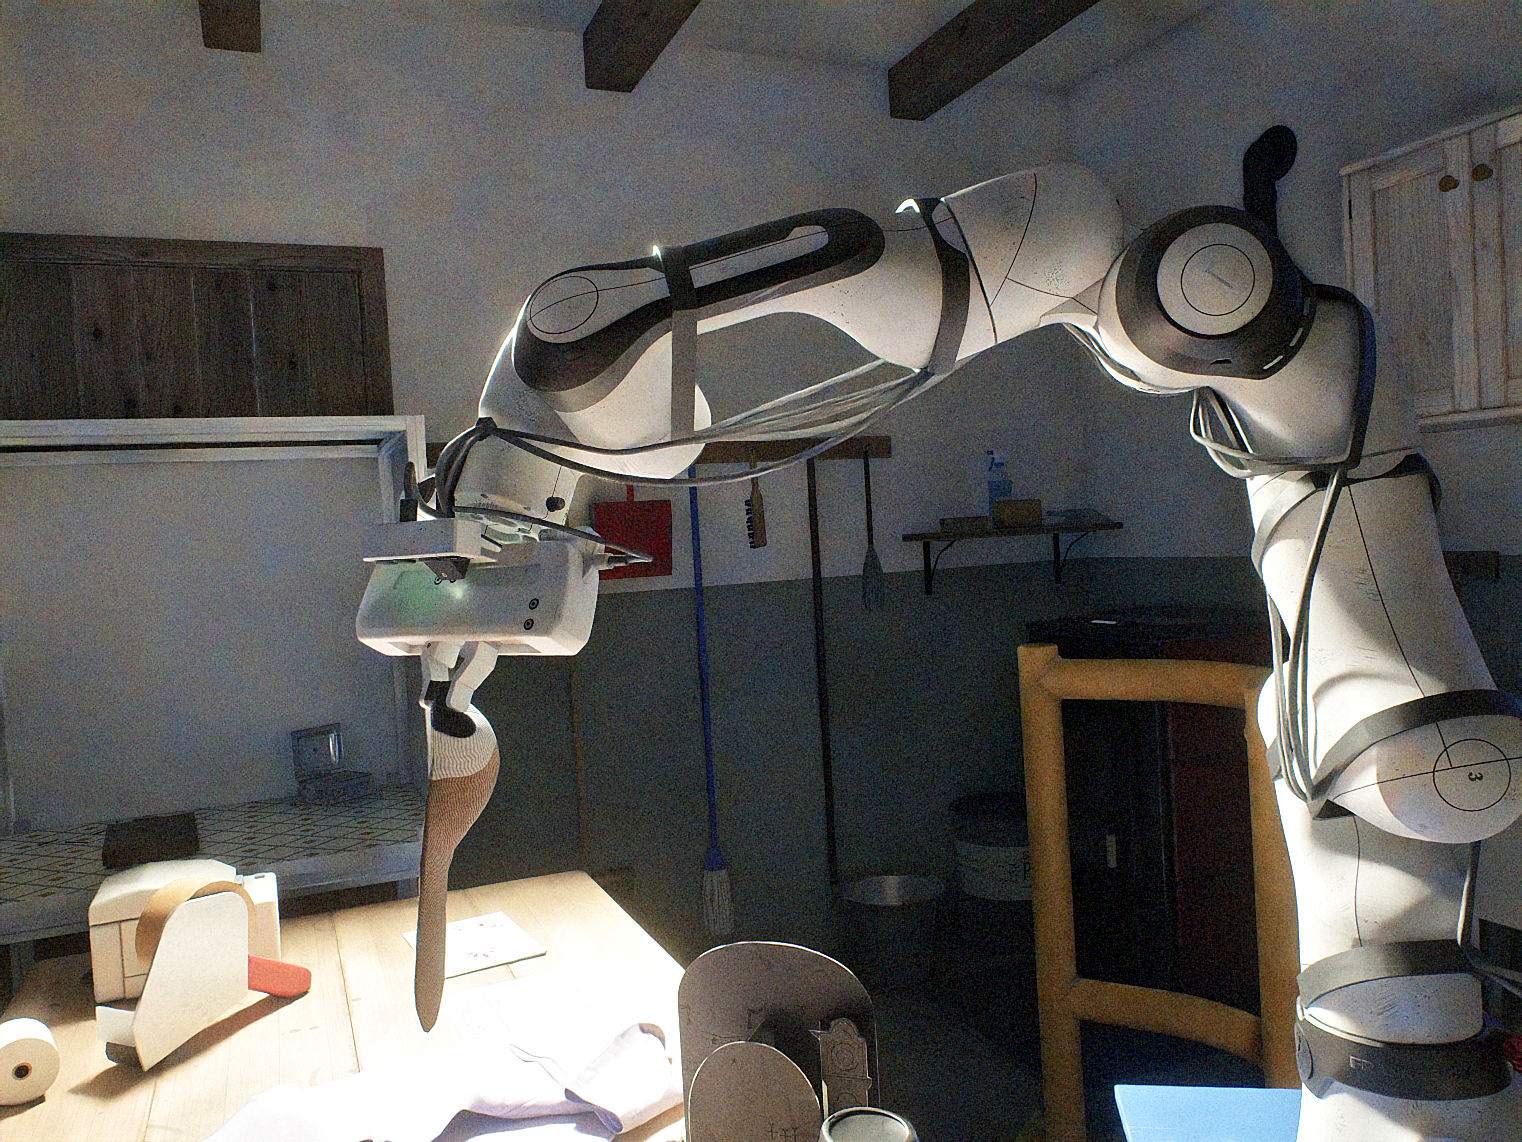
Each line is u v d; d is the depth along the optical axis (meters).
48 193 2.807
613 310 0.748
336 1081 1.045
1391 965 0.743
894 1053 2.898
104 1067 1.109
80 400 2.838
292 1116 0.944
